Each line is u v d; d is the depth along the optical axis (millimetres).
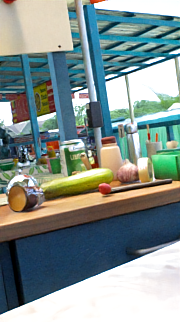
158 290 654
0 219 889
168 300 612
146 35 8818
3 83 13101
